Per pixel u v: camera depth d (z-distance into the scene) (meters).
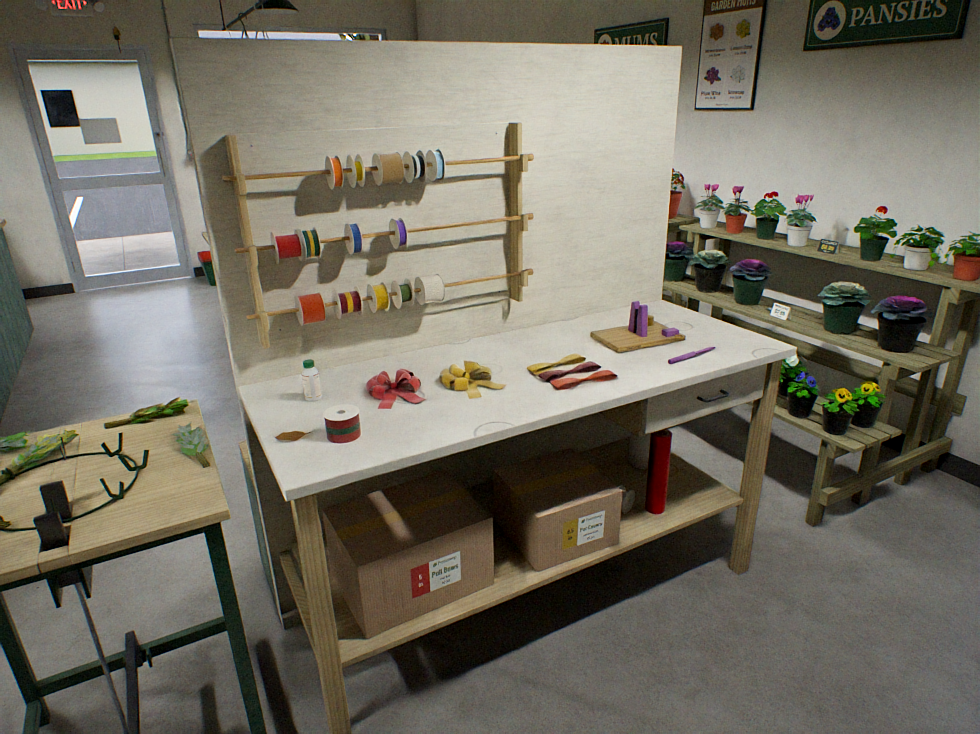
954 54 2.627
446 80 1.857
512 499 2.024
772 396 2.118
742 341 2.101
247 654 1.501
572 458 2.179
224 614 1.438
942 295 2.587
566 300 2.326
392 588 1.716
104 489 1.409
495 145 1.983
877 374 3.171
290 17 6.355
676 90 2.254
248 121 1.649
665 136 2.297
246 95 1.628
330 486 1.403
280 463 1.455
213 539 1.367
